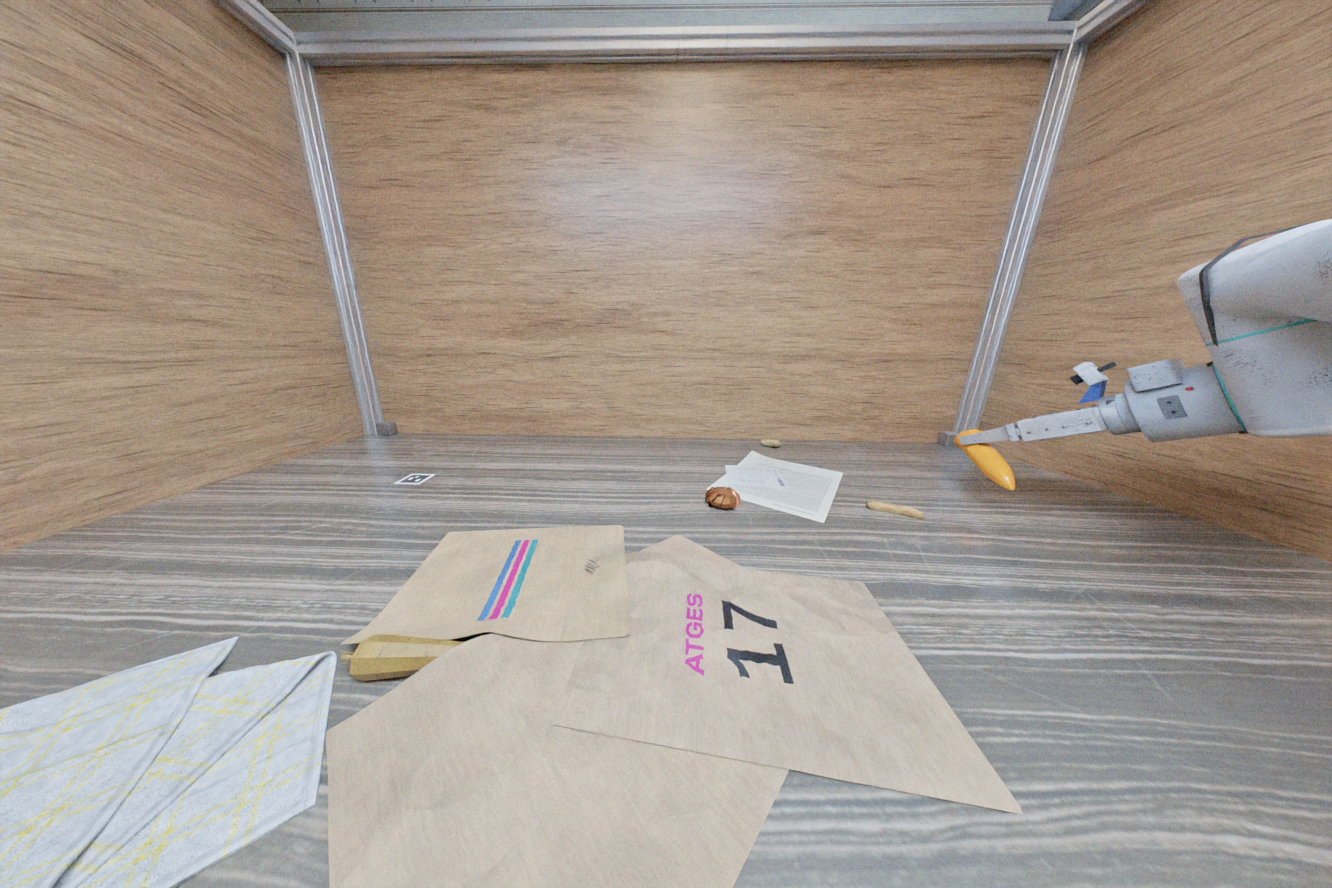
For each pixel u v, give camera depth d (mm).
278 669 286
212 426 674
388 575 419
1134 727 260
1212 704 278
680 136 837
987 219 864
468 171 871
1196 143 588
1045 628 351
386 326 982
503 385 1018
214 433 678
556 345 982
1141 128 655
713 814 209
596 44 762
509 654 304
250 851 192
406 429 1065
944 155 830
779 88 805
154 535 498
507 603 374
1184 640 338
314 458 826
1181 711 272
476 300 955
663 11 1143
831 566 445
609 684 286
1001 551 482
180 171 622
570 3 1143
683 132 834
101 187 534
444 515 564
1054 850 196
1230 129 554
